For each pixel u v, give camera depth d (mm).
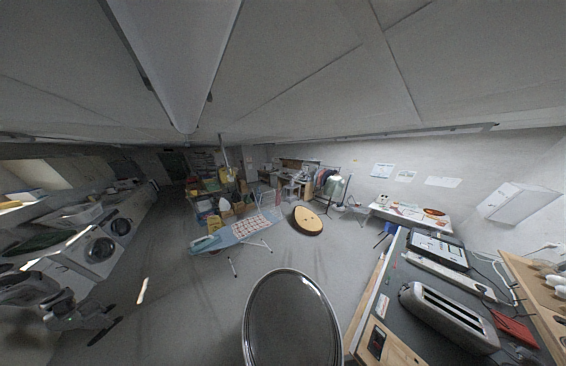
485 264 928
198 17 85
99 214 1831
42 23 146
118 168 3260
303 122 737
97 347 973
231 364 883
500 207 1055
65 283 1165
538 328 590
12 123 614
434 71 257
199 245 1126
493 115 661
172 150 4930
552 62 236
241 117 592
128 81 269
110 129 832
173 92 196
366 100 409
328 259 1696
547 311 490
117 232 1864
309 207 3193
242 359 903
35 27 150
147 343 988
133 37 113
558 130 1118
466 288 762
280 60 215
